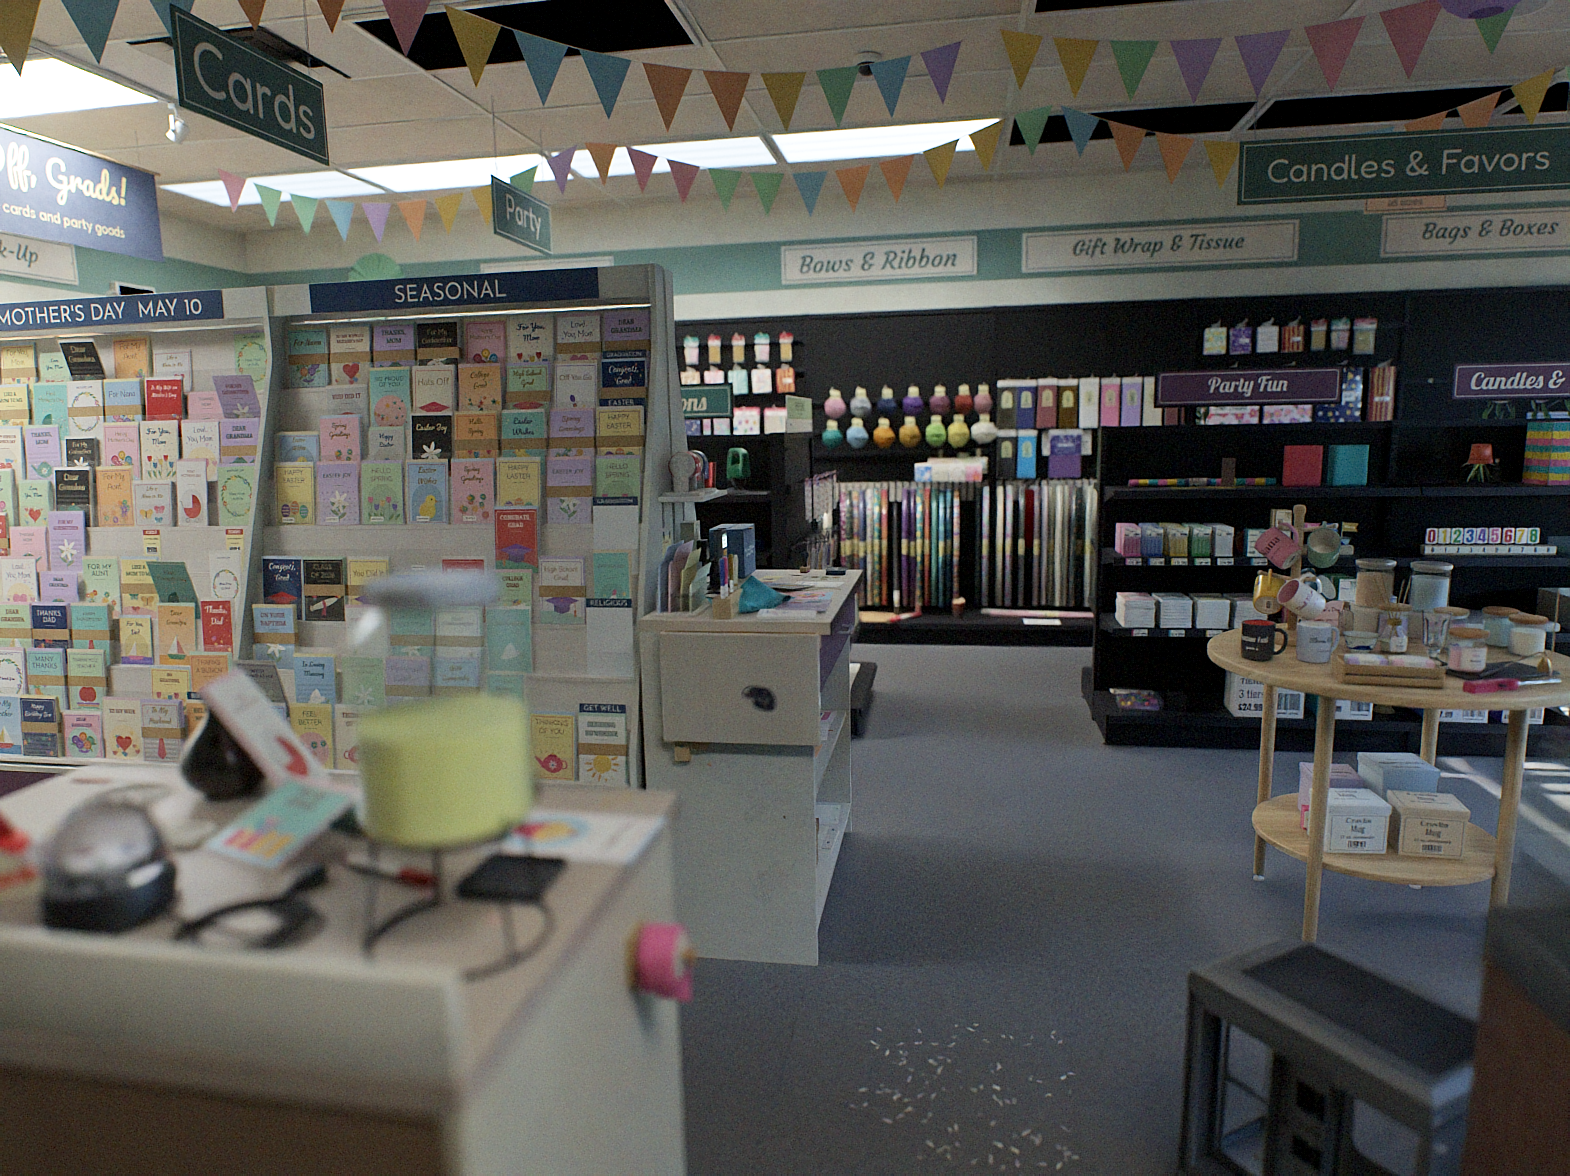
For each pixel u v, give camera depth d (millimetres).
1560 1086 1096
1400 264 5982
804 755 2514
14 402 3178
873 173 6046
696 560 2666
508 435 2844
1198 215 6137
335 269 7202
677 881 2636
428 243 7045
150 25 3591
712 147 5332
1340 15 3761
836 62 4174
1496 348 5894
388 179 5812
